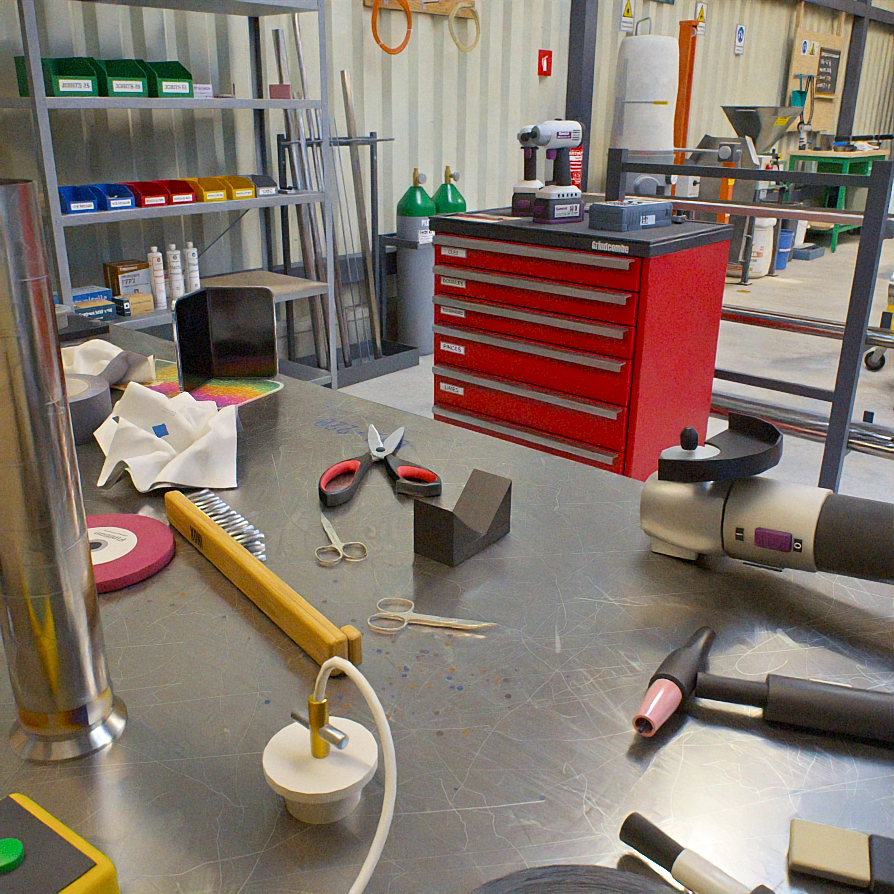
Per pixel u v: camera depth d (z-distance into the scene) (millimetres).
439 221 2446
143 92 2975
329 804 436
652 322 2162
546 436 2385
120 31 3408
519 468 880
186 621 614
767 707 507
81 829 435
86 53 3359
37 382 419
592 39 5545
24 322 407
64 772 473
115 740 497
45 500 436
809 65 8250
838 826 442
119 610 626
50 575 449
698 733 508
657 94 5448
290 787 426
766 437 702
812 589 662
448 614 626
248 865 416
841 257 8033
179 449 876
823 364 4617
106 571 658
